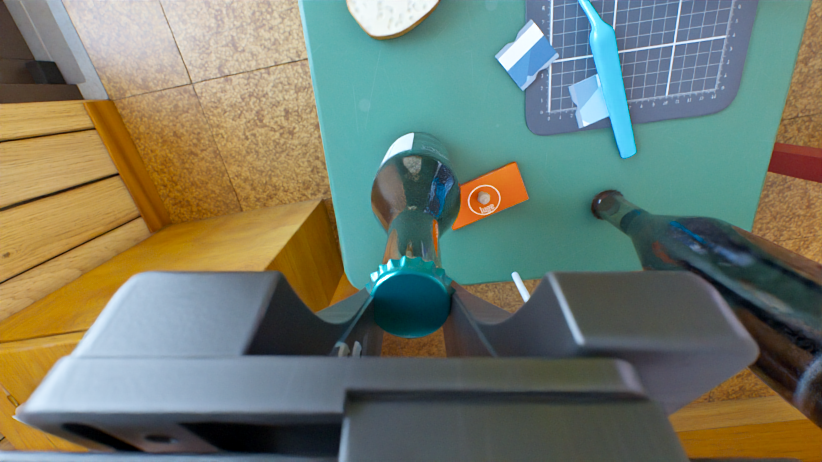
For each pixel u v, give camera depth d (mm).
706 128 309
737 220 342
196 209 841
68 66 717
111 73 724
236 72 717
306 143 772
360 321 91
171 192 825
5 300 516
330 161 328
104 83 732
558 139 315
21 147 568
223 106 744
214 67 714
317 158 785
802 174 484
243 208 837
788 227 825
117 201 723
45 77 683
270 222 713
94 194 677
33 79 697
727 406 1032
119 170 734
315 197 822
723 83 291
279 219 721
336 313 91
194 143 777
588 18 265
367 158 326
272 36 690
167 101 743
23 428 481
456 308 107
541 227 350
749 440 241
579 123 305
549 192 335
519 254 362
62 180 622
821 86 703
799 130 738
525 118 309
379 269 114
